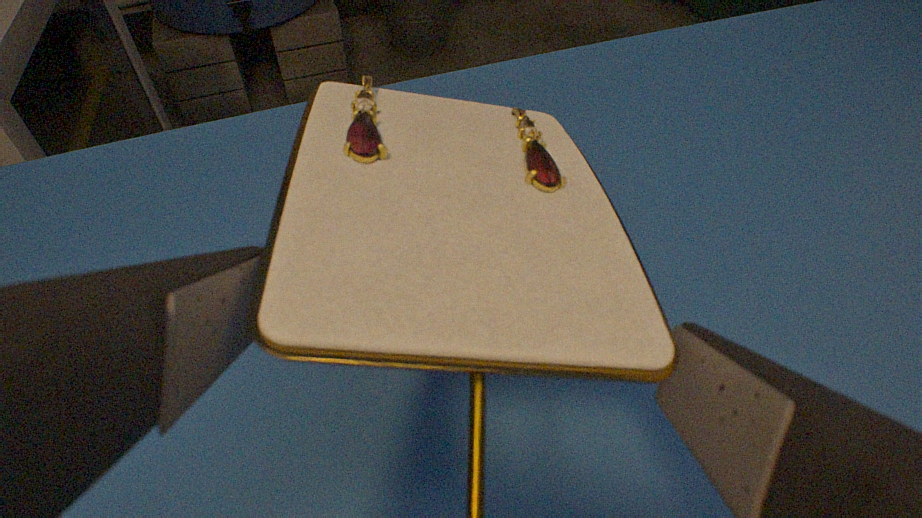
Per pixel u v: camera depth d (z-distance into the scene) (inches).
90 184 13.12
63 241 11.96
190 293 2.98
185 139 14.17
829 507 2.47
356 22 90.74
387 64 82.55
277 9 64.56
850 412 2.69
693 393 3.85
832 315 10.60
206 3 61.29
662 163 13.45
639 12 92.46
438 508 8.43
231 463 8.88
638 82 15.66
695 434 3.72
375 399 9.58
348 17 91.70
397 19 78.92
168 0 62.01
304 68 72.50
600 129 14.30
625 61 16.36
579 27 89.26
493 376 9.85
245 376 9.87
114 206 12.64
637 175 13.17
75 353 2.14
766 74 15.92
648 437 9.11
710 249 11.69
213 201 12.71
